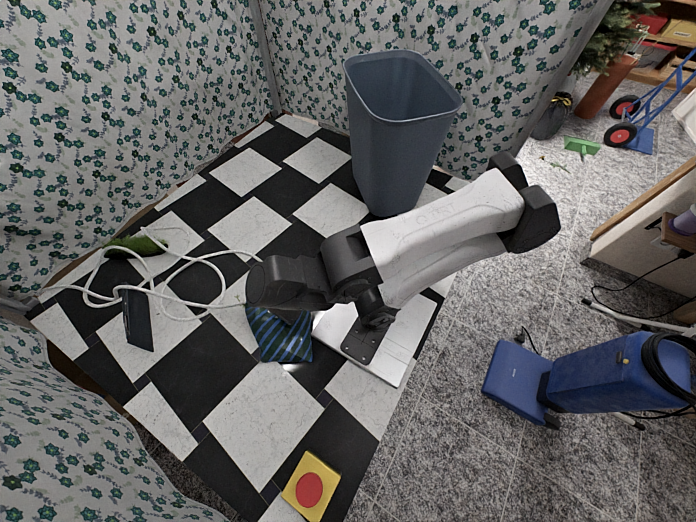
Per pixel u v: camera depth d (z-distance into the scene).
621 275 1.607
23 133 0.518
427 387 1.338
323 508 0.406
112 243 0.720
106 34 0.551
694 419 1.266
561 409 1.158
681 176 1.287
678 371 0.755
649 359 0.747
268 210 0.779
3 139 0.496
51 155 0.566
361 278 0.331
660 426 1.252
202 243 0.720
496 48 0.578
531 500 1.119
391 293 0.441
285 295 0.333
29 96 0.513
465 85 0.666
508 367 1.316
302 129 0.976
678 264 1.407
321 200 0.799
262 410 0.520
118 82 0.601
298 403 0.526
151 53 0.632
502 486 1.142
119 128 0.645
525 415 1.227
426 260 0.418
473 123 0.709
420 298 0.619
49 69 0.506
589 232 1.826
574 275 1.658
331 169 0.867
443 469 1.171
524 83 0.595
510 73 0.591
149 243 0.661
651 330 1.483
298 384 0.543
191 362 0.565
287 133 0.964
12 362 0.482
